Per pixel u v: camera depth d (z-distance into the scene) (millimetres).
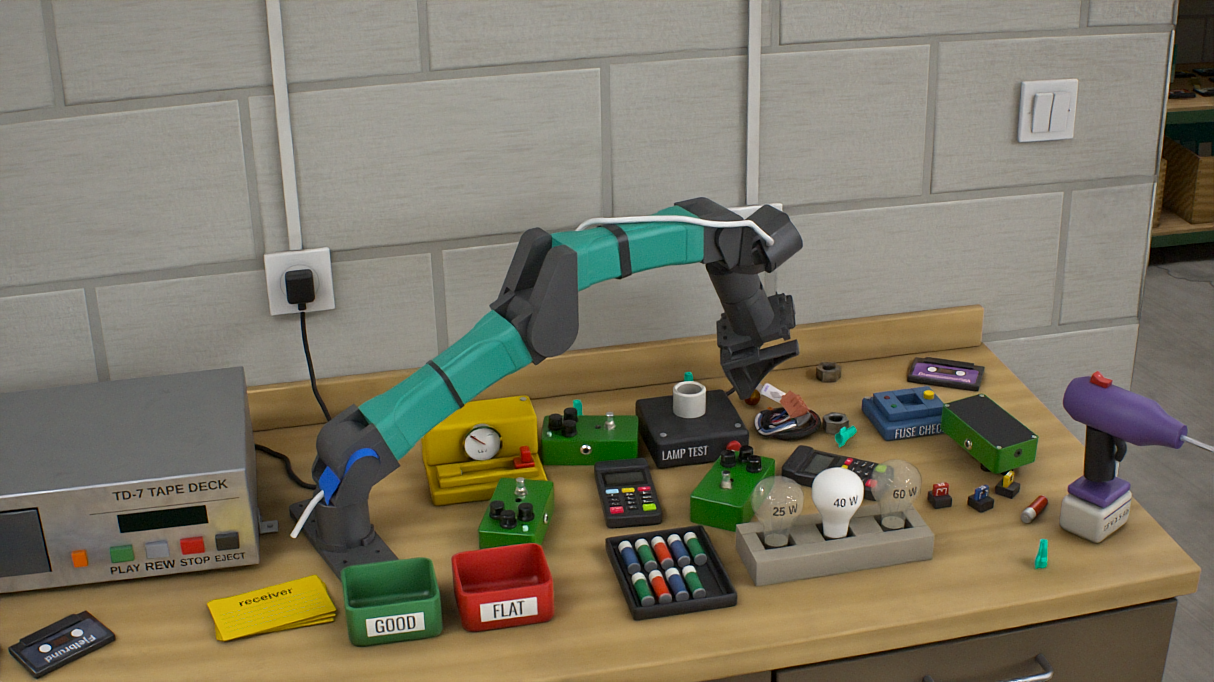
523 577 1715
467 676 1570
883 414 2009
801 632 1627
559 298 1769
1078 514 1760
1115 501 1759
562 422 1944
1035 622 1681
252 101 1876
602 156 2008
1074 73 2102
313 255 1964
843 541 1724
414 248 2004
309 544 1794
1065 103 2097
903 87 2056
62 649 1593
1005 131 2116
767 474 1860
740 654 1605
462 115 1942
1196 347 4244
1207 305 4495
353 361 2051
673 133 2013
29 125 1825
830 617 1649
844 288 2165
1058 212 2190
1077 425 2357
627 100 1981
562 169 2002
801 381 2143
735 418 1968
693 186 2050
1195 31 4945
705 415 1977
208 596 1699
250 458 1819
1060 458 1938
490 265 2035
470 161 1970
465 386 1773
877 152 2088
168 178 1892
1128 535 1773
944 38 2041
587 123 1983
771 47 1994
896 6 2005
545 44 1927
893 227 2142
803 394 2108
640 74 1970
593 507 1860
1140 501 3526
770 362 1997
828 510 1705
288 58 1863
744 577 1722
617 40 1945
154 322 1967
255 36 1843
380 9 1863
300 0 1837
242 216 1935
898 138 2086
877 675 1680
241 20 1831
